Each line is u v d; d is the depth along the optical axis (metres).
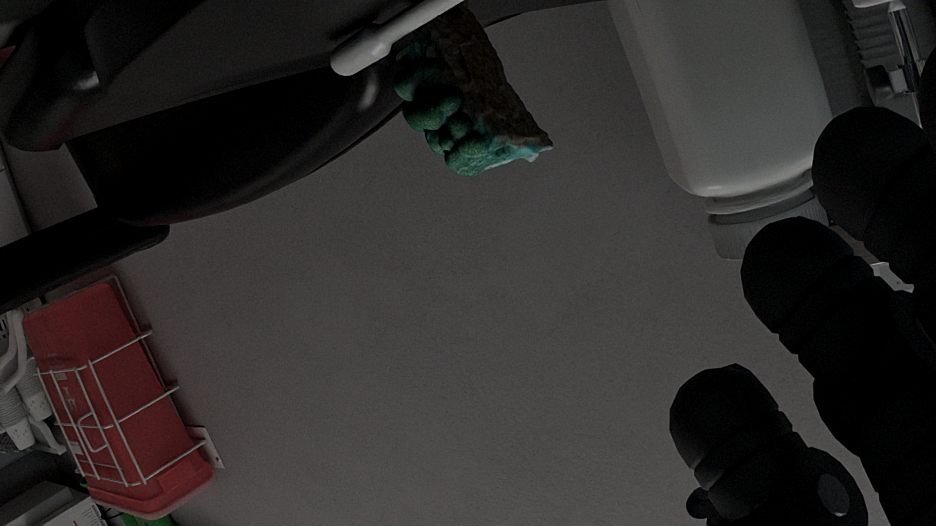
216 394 1.042
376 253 0.742
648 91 0.308
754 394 0.128
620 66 0.528
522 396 0.702
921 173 0.088
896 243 0.092
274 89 0.511
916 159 0.089
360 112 0.477
